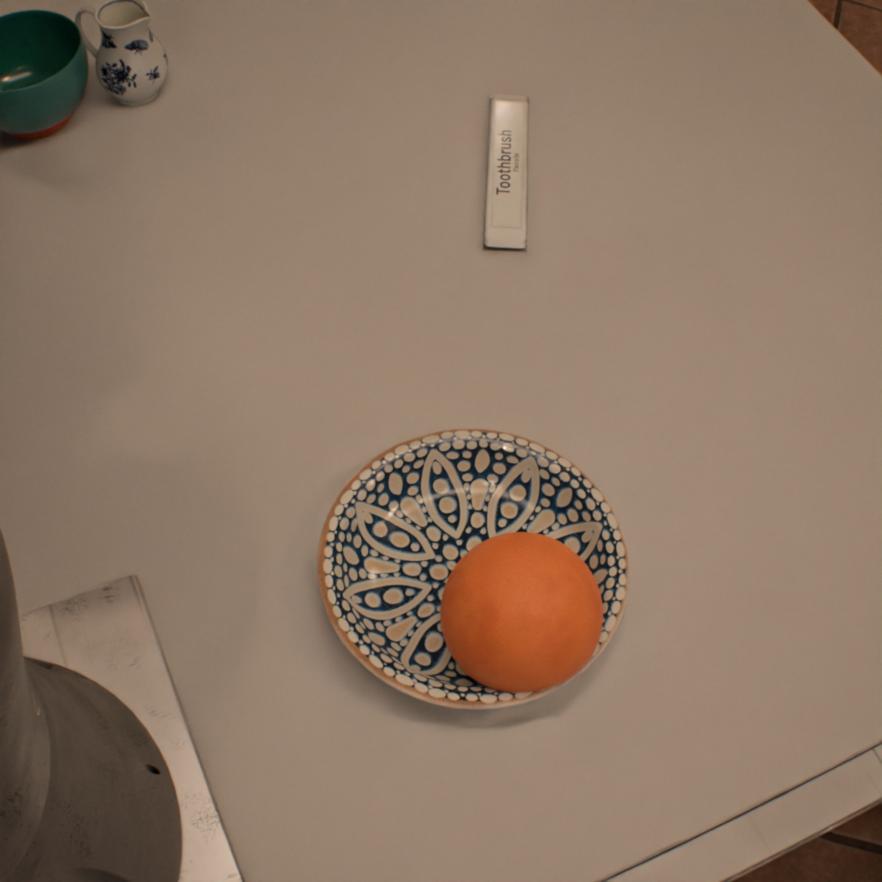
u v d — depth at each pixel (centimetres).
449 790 67.7
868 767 69.3
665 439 81.8
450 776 68.2
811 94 103.1
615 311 88.0
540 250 91.2
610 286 89.4
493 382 84.0
